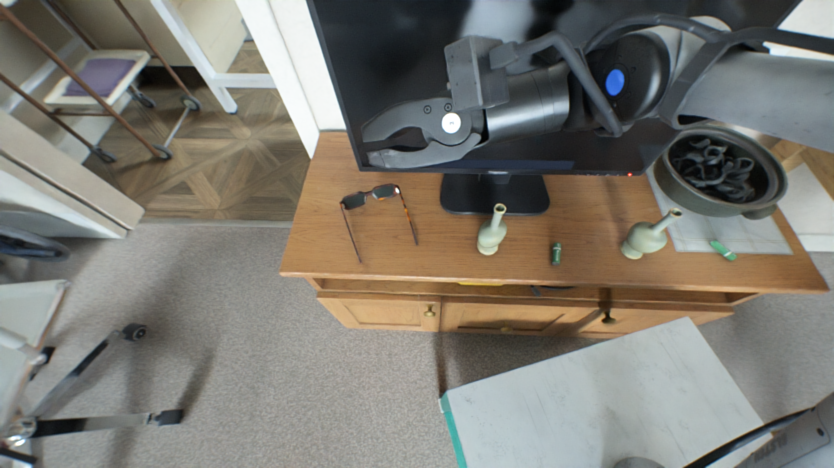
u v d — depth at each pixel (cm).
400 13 40.2
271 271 130.1
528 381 49.9
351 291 81.6
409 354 112.9
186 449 100.3
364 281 82.2
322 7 39.9
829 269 124.8
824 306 117.7
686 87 21.0
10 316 78.1
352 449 99.3
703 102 20.7
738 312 117.4
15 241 118.6
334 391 107.5
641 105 23.5
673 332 53.0
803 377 106.2
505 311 87.2
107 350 106.0
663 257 63.6
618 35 41.4
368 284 81.8
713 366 50.3
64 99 138.1
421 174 75.7
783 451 21.8
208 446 100.5
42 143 108.1
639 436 45.9
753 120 18.5
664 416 47.1
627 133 56.1
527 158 62.8
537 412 47.7
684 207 67.3
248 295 125.2
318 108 79.6
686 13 38.8
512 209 68.6
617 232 66.6
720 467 43.9
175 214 145.5
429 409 104.2
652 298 78.2
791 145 72.8
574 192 72.0
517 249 65.2
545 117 30.7
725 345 111.8
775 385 105.2
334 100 77.3
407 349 113.7
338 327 118.1
